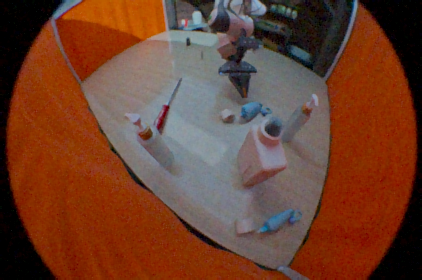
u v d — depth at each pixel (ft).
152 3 2.282
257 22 6.473
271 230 0.796
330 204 0.809
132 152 1.236
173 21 5.316
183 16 5.706
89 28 1.288
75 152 0.395
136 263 0.205
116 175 0.757
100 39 1.946
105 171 0.611
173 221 0.799
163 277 0.220
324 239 0.585
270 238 0.860
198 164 1.195
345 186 0.702
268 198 1.042
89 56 2.017
